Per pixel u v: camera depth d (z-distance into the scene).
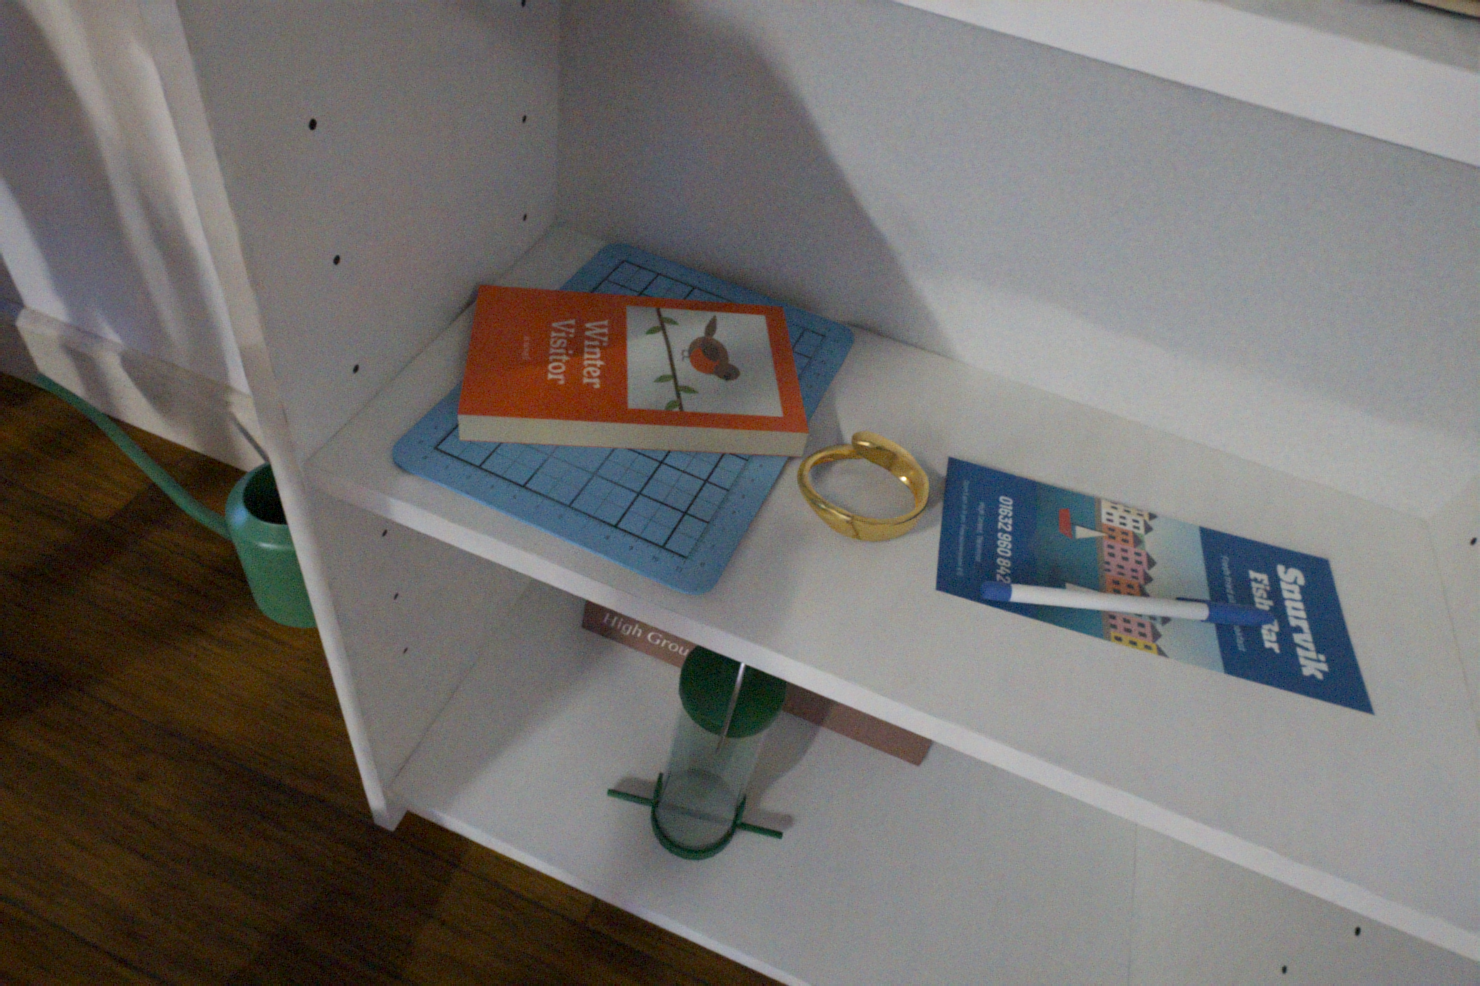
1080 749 0.401
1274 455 0.549
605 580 0.428
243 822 0.744
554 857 0.691
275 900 0.708
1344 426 0.522
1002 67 0.465
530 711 0.770
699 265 0.608
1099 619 0.452
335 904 0.712
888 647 0.424
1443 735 0.434
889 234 0.546
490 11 0.463
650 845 0.707
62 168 0.804
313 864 0.730
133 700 0.801
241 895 0.707
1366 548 0.517
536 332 0.511
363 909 0.712
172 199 0.779
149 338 0.924
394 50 0.404
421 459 0.459
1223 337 0.514
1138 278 0.510
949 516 0.486
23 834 0.715
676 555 0.440
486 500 0.447
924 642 0.429
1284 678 0.442
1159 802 0.389
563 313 0.526
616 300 0.542
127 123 0.740
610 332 0.520
